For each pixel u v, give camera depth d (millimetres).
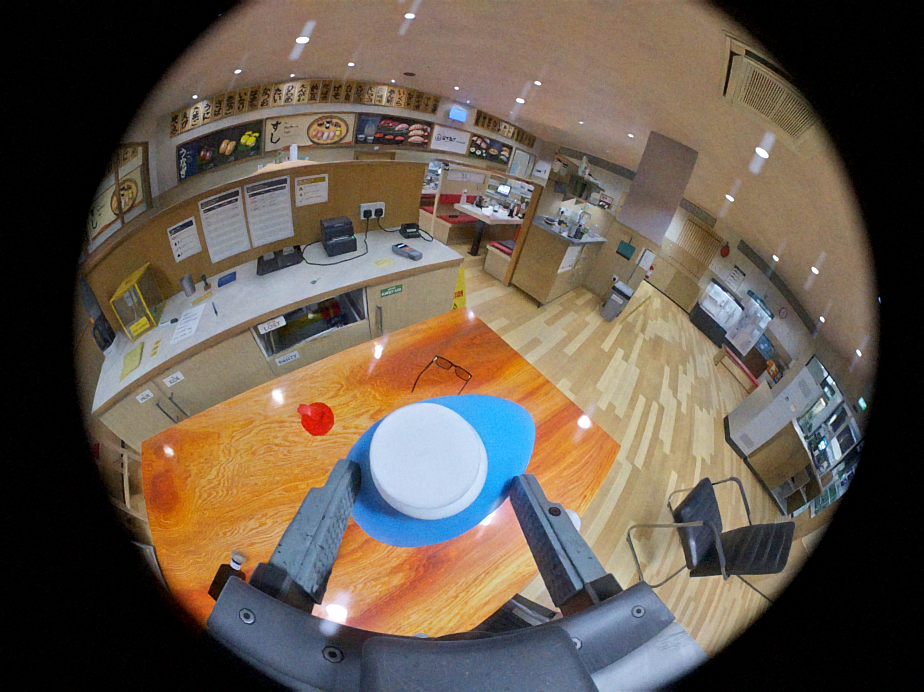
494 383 758
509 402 160
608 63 806
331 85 1746
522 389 763
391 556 313
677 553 671
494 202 3294
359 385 628
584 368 2029
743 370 2378
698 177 2059
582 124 2851
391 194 1131
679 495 1075
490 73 1774
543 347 2123
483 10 507
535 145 5718
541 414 700
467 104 3559
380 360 718
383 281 898
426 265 993
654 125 1506
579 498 495
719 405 2048
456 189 3237
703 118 723
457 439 71
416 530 82
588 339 2405
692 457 1370
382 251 1013
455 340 869
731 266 3237
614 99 1426
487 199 3246
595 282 3296
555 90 1835
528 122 4057
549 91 1931
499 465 108
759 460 1016
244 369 582
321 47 711
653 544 787
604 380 1962
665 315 3842
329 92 1830
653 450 1423
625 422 1621
